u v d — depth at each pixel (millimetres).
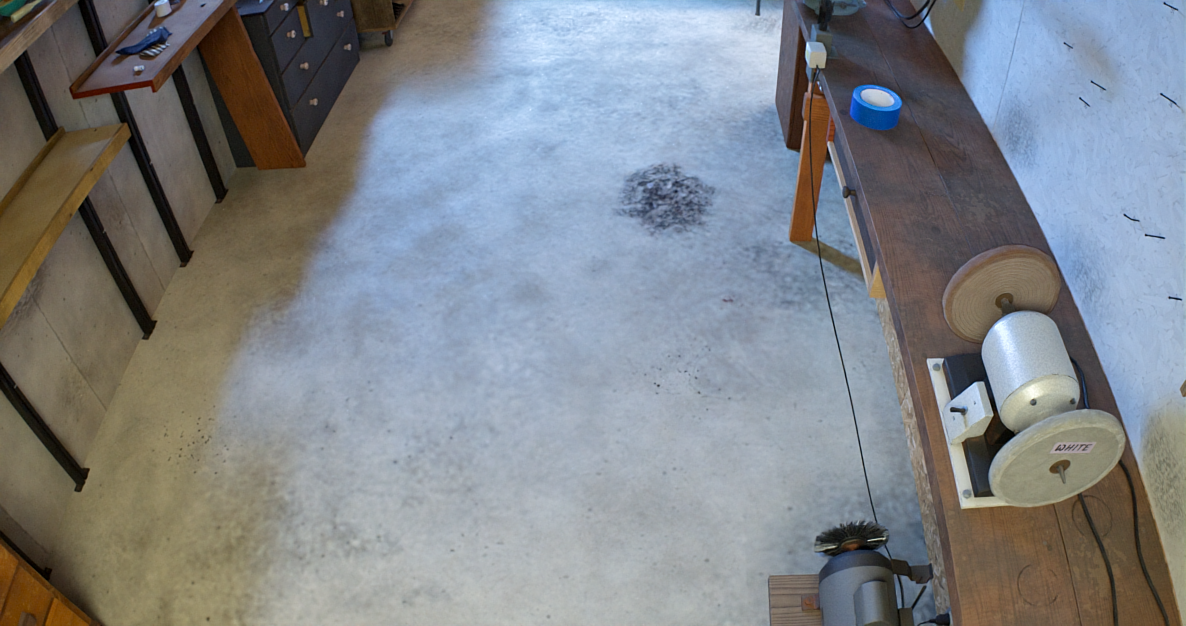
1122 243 1118
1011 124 1552
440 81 3904
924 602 1960
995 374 1020
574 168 3326
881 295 1492
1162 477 969
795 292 2782
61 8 1652
